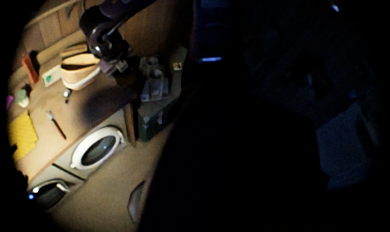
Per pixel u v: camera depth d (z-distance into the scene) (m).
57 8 0.492
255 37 1.267
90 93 0.781
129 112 1.037
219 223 0.094
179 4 1.540
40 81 0.697
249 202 0.100
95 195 1.208
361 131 3.395
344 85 1.306
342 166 2.318
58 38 0.772
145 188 0.104
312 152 0.153
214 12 0.263
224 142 0.130
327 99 1.543
